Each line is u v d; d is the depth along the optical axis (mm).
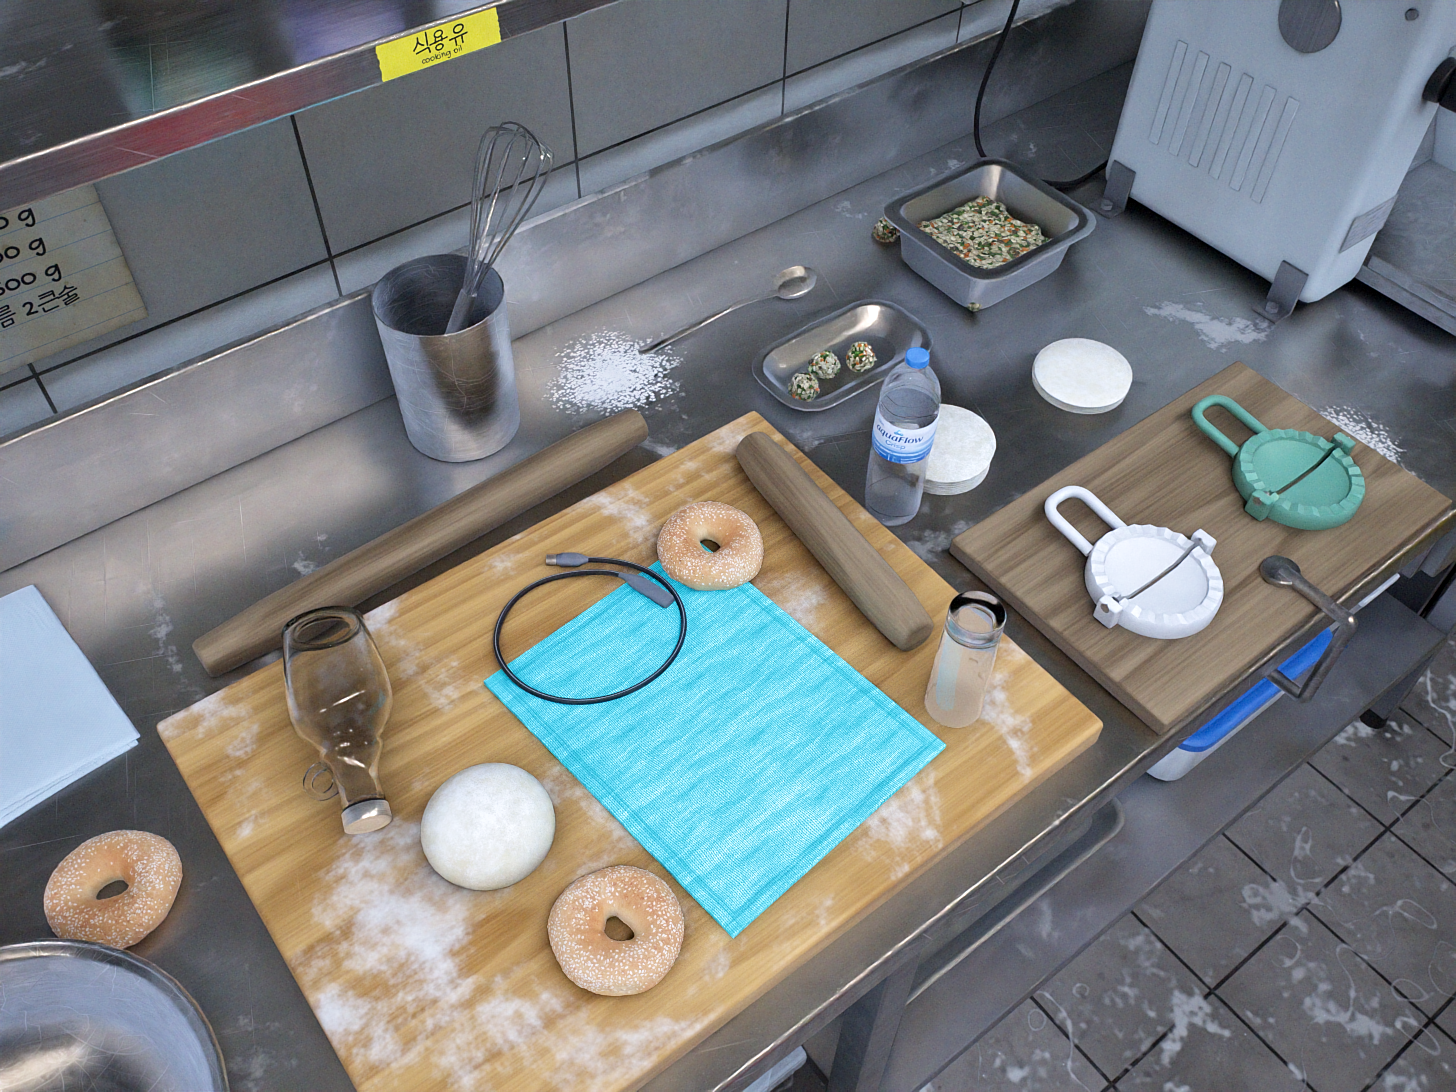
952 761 912
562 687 945
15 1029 778
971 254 1265
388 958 814
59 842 895
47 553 1066
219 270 1029
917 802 891
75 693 969
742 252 1344
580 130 1167
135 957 745
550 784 897
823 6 1257
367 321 1122
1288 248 1253
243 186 996
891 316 1252
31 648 991
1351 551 1058
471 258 1054
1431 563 1272
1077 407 1183
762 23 1222
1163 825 1580
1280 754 1648
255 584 1047
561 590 1010
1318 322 1278
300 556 1067
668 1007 795
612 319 1271
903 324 1244
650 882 823
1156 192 1351
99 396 1017
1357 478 1089
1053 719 936
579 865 857
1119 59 1590
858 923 862
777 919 834
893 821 881
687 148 1263
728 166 1280
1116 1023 1670
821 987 833
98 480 1053
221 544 1075
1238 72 1208
